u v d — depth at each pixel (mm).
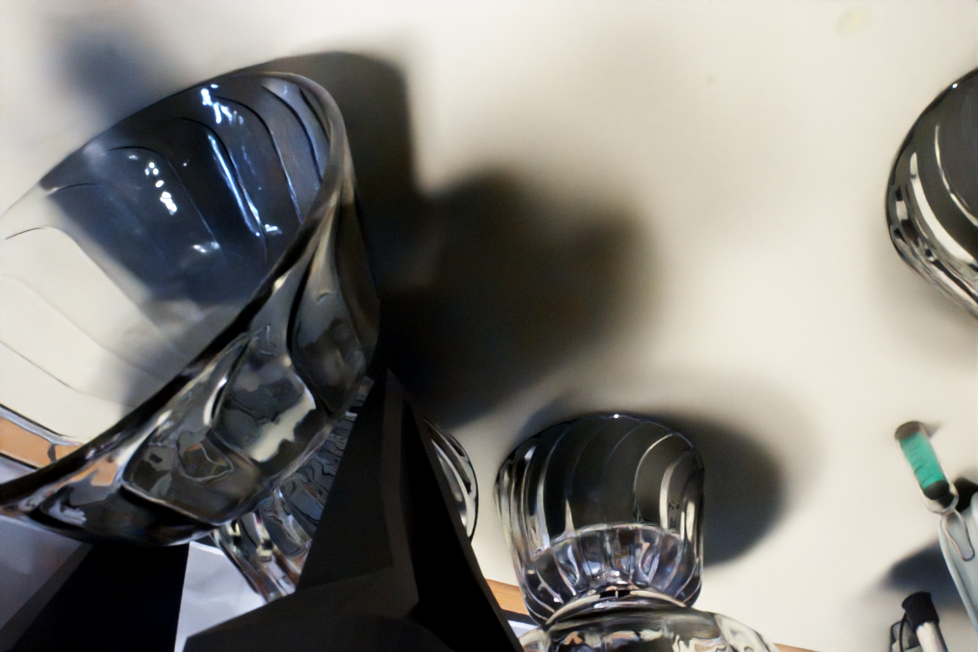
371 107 167
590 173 177
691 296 199
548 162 175
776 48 159
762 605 290
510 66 162
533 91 165
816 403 223
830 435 231
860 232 187
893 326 206
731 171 177
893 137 171
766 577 278
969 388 221
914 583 286
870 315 203
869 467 241
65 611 139
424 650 68
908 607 258
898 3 152
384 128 170
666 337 207
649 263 192
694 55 160
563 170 177
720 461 237
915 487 249
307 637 69
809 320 204
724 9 154
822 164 176
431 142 172
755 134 171
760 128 170
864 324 205
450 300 199
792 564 273
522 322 203
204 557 322
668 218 185
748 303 200
